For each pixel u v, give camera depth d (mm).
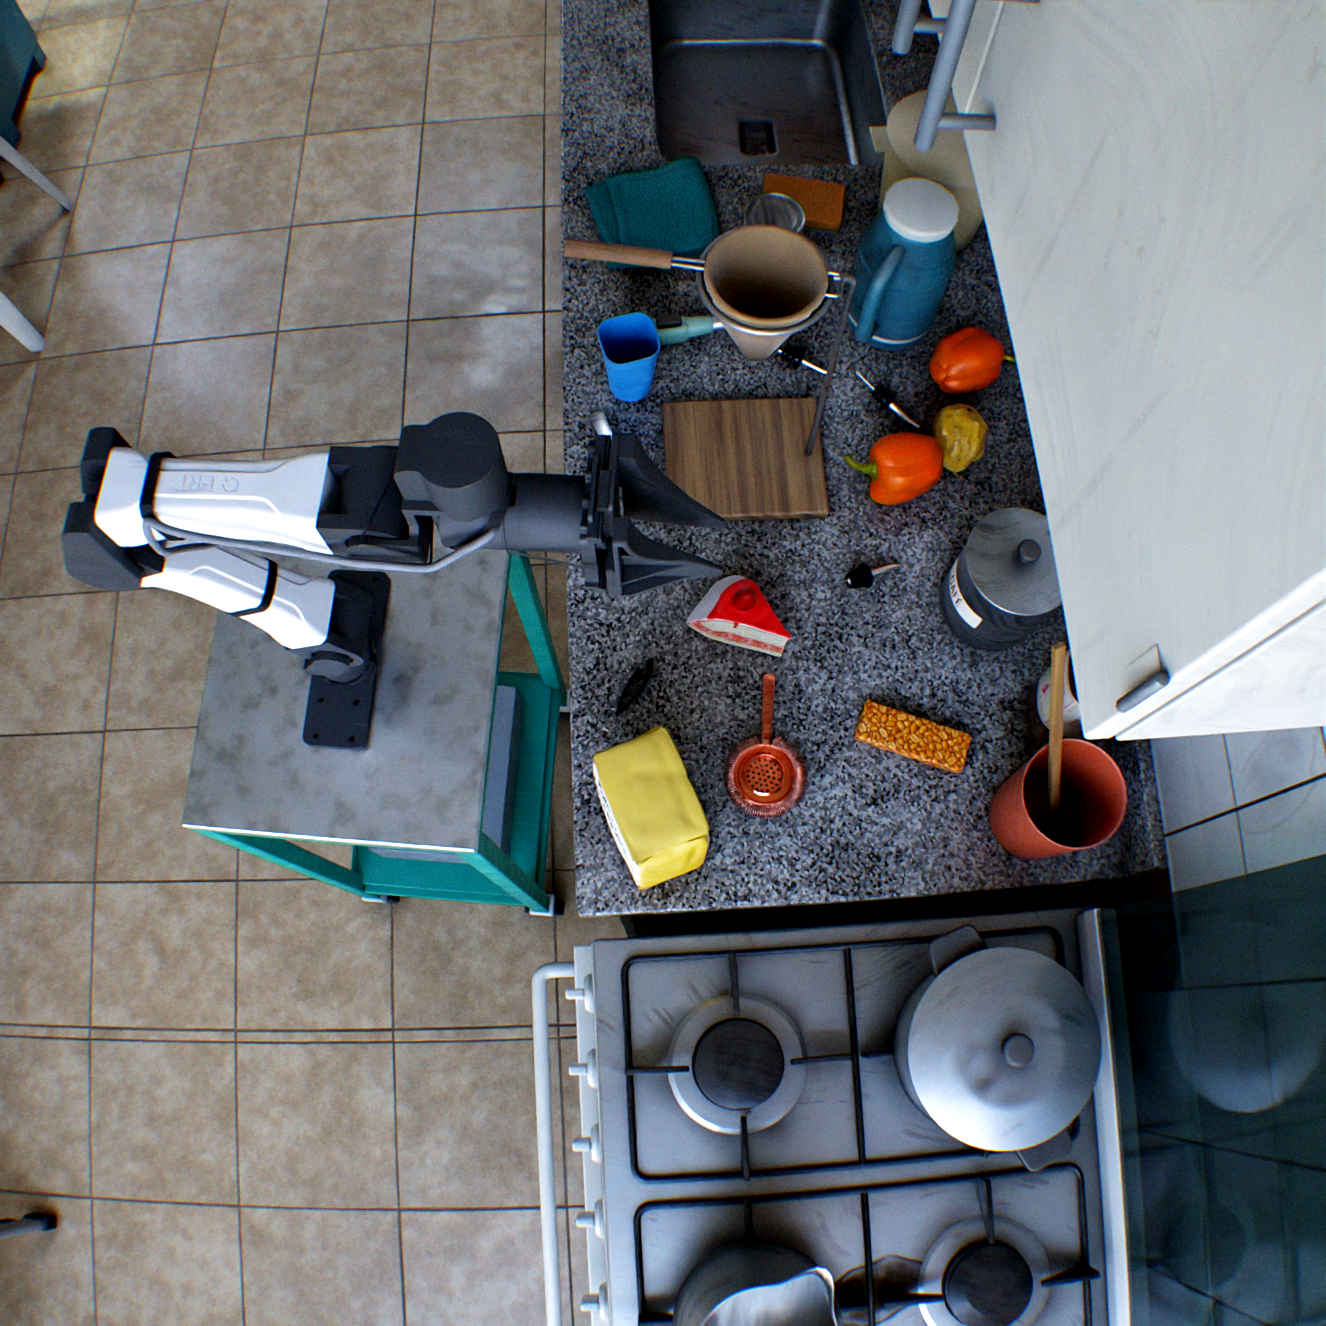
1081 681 524
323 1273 1767
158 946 1930
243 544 777
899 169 1229
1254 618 361
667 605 1205
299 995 1913
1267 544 348
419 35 2596
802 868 1124
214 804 1133
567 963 1269
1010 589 1076
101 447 776
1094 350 480
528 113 2511
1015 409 1286
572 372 1289
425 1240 1792
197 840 1990
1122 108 419
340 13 2625
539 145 2479
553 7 2629
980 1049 958
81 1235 1766
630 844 937
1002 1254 1011
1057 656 935
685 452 1242
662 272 1334
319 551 803
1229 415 366
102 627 2110
